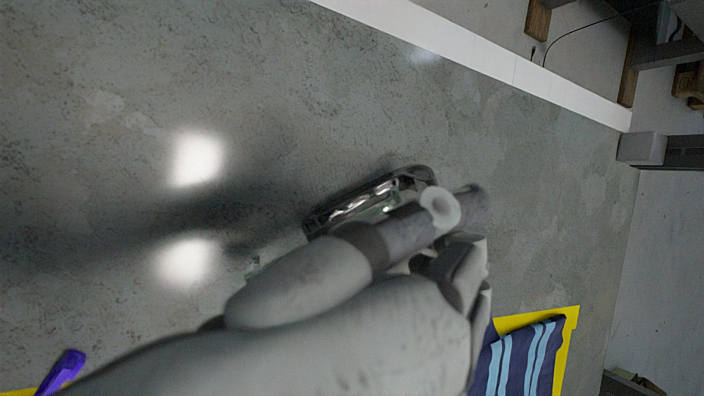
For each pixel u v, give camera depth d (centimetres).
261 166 21.1
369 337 6.5
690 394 353.8
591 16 178.4
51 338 17.0
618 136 43.3
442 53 27.6
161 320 19.4
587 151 40.0
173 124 18.5
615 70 197.4
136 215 18.2
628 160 42.5
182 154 18.9
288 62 21.2
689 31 235.9
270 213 21.8
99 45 16.5
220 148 19.8
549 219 37.8
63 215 16.6
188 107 18.7
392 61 25.0
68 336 17.3
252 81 20.2
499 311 35.3
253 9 19.8
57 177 16.3
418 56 26.1
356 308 6.8
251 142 20.7
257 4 19.9
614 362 248.2
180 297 19.8
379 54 24.3
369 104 24.5
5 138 15.3
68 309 17.2
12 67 15.1
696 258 309.6
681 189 270.7
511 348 35.3
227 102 19.7
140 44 17.3
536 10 151.4
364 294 7.3
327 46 22.3
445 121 28.3
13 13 14.9
